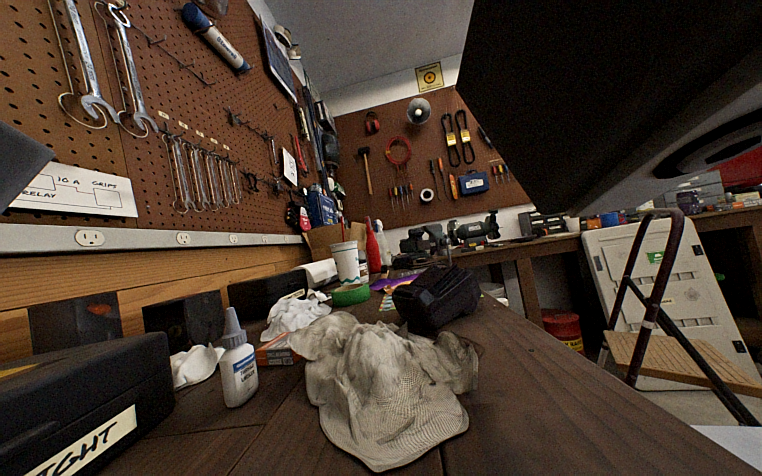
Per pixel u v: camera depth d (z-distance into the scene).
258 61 1.157
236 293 0.590
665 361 0.810
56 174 0.395
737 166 1.691
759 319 1.490
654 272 1.341
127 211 0.474
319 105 1.945
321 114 1.943
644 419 0.141
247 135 0.946
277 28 1.420
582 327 1.941
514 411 0.159
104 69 0.507
